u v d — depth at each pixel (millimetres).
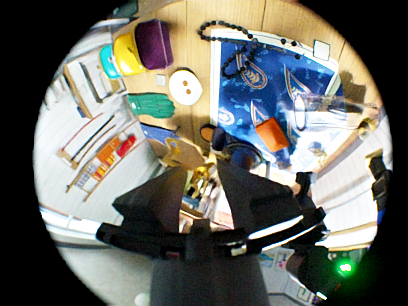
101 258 877
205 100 272
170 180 73
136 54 121
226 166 89
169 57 177
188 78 228
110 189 1495
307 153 264
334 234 511
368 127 61
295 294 1033
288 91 174
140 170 2259
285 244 129
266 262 2166
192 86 244
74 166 756
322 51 74
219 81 218
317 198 1000
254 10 70
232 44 141
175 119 368
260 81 185
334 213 641
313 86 137
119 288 549
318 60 93
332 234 534
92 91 729
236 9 77
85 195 967
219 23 105
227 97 244
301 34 73
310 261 76
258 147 332
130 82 280
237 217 72
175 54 184
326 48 64
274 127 242
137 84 282
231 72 192
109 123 1199
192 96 267
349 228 381
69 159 668
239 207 65
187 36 143
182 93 269
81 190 894
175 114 348
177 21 112
